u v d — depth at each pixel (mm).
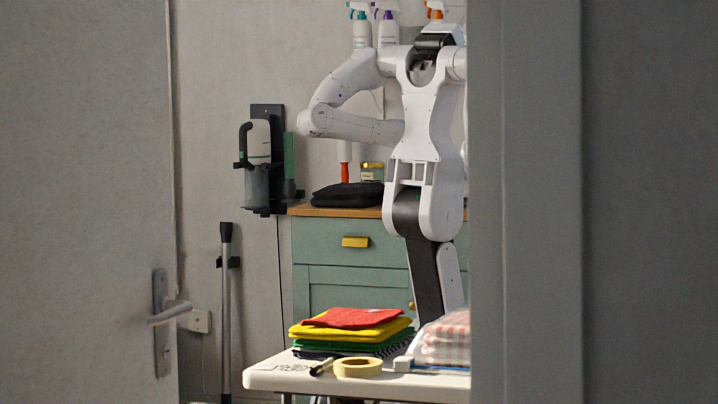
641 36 1475
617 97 1489
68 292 2506
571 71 1485
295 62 6198
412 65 5315
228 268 6308
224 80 6310
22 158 2384
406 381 3673
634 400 1514
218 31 6296
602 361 1521
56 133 2465
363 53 5415
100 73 2575
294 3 6173
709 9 1451
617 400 1520
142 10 2690
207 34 6313
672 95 1471
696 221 1476
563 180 1499
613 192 1500
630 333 1509
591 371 1526
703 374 1489
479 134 1538
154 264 2747
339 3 6110
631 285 1504
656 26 1469
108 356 2618
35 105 2411
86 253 2550
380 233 5696
